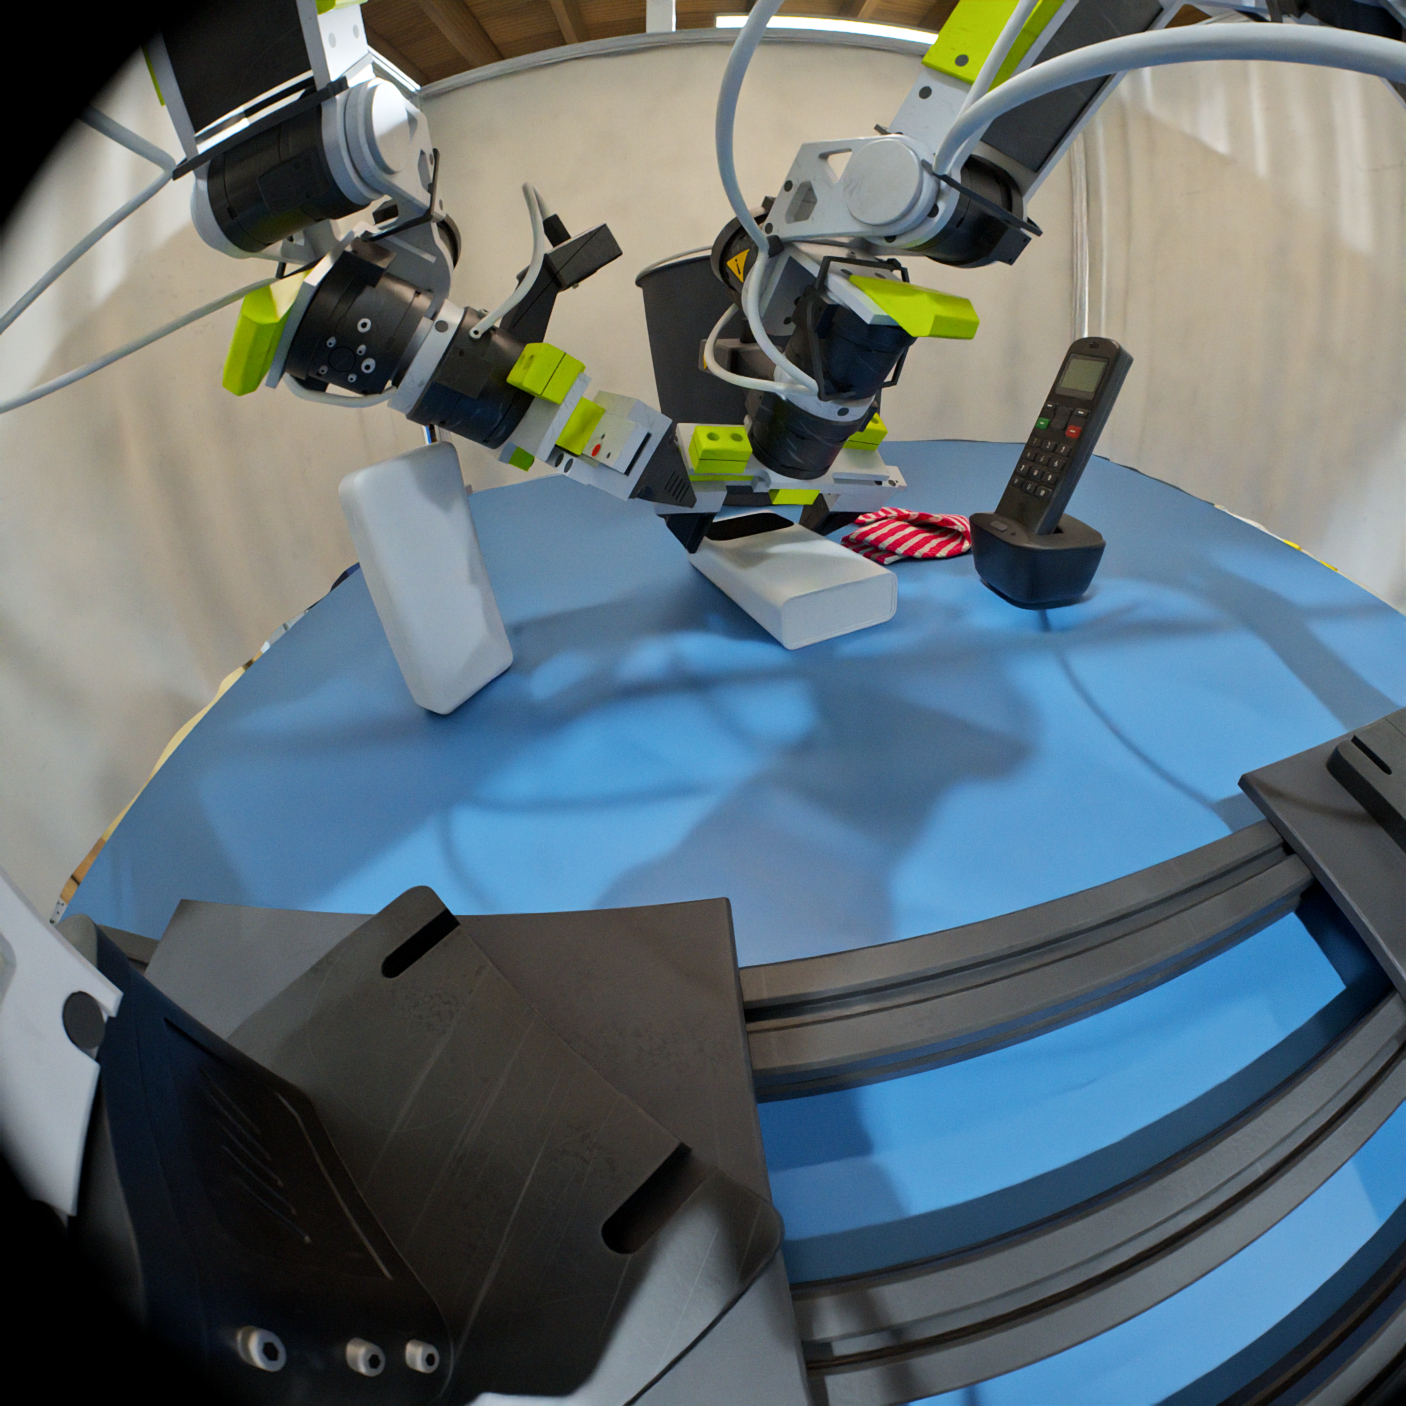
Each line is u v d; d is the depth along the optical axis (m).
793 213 0.200
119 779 0.179
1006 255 0.183
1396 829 0.117
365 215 0.404
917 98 0.128
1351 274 0.285
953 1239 0.083
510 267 0.636
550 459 0.209
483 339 0.186
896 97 0.545
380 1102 0.071
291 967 0.101
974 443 0.918
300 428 0.416
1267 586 0.392
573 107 0.484
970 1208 0.089
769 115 0.558
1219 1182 0.062
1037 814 0.200
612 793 0.219
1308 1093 0.070
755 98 0.534
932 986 0.122
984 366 0.867
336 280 0.122
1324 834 0.128
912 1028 0.109
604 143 0.544
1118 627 0.324
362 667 0.322
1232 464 0.598
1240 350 0.508
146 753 0.213
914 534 0.436
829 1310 0.056
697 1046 0.101
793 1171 0.102
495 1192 0.062
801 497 0.335
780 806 0.212
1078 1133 0.101
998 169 0.159
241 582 0.345
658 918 0.130
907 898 0.174
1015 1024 0.112
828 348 0.238
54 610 0.121
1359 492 0.396
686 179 0.608
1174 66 0.316
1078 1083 0.113
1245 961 0.132
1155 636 0.314
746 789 0.220
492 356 0.192
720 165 0.119
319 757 0.237
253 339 0.102
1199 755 0.219
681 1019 0.107
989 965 0.126
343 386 0.161
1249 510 0.587
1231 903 0.123
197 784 0.210
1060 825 0.194
